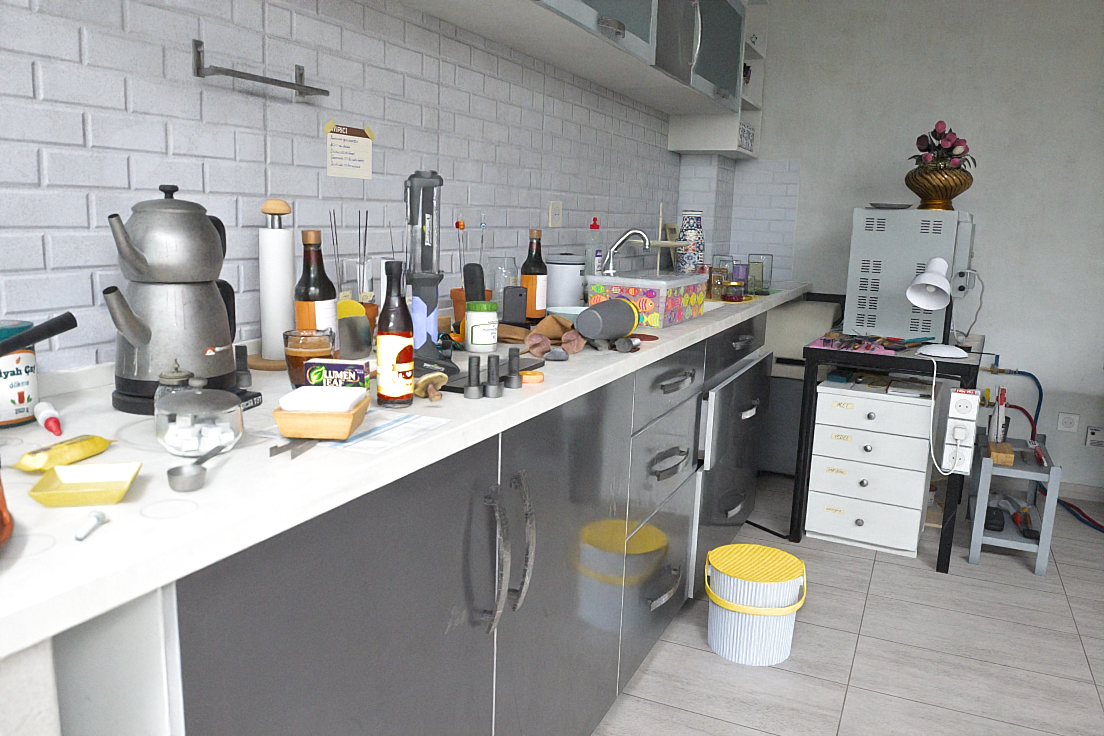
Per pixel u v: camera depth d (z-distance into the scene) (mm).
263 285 1461
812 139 4029
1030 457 3057
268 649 840
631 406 1804
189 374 1051
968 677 2225
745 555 2370
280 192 1603
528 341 1682
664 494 2120
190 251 1110
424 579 1102
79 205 1227
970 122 3733
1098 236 3590
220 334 1162
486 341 1703
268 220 1583
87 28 1205
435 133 2062
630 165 3336
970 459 2777
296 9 1585
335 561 925
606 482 1711
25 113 1137
